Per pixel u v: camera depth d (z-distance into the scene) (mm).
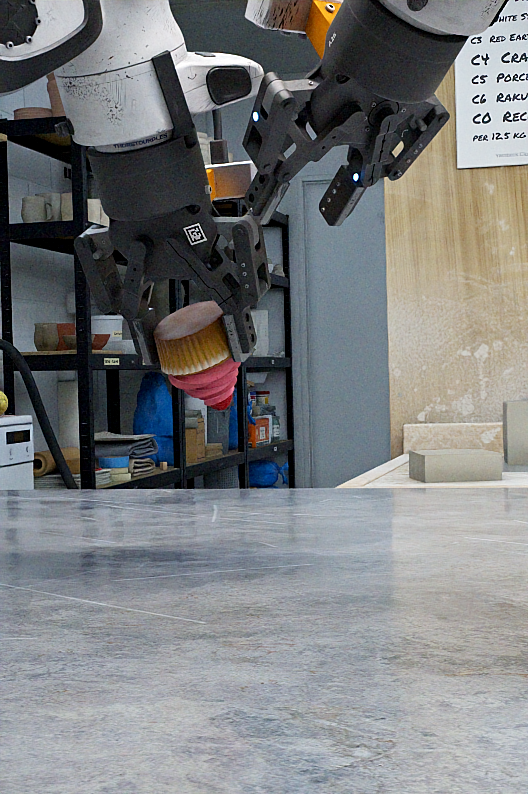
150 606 803
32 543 1126
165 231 921
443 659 635
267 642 686
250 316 949
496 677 595
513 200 2314
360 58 780
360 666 625
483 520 1205
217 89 880
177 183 887
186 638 702
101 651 675
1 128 4436
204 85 876
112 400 5439
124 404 5912
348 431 7423
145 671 626
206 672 621
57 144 4881
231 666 632
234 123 7472
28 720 542
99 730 524
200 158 905
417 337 2357
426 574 898
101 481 4657
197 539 1123
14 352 4275
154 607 799
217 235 926
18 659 661
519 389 2319
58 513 1370
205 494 1541
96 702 569
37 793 446
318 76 808
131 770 470
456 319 2342
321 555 1005
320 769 465
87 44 821
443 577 884
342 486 1698
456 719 526
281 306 7426
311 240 7447
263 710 548
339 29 788
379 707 548
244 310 939
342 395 7426
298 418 7414
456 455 1728
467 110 2324
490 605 775
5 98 4899
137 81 848
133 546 1088
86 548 1083
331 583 871
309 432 7443
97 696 580
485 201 2325
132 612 784
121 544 1103
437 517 1240
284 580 889
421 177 2350
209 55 896
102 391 5805
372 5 764
